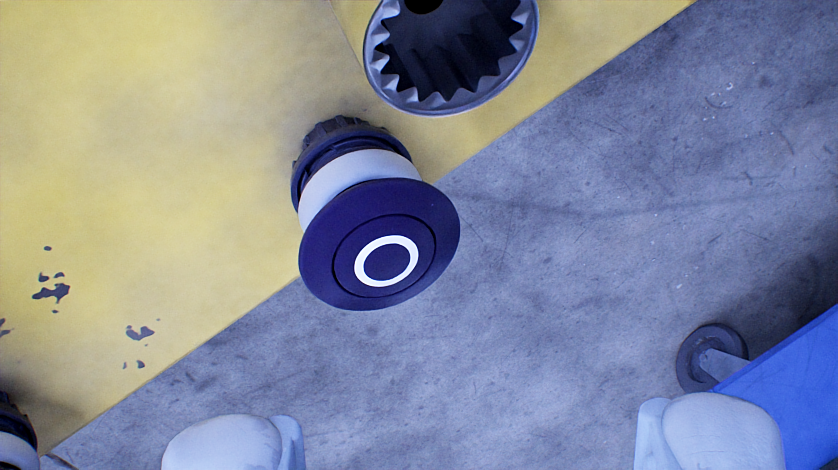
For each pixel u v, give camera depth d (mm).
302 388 1770
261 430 115
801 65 1665
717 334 1925
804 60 1660
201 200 296
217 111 281
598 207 1719
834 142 1788
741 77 1644
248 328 1661
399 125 300
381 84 236
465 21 253
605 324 1889
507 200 1656
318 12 273
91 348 316
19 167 274
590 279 1811
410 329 1760
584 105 1590
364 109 294
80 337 312
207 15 265
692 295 1911
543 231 1716
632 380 2005
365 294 273
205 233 303
